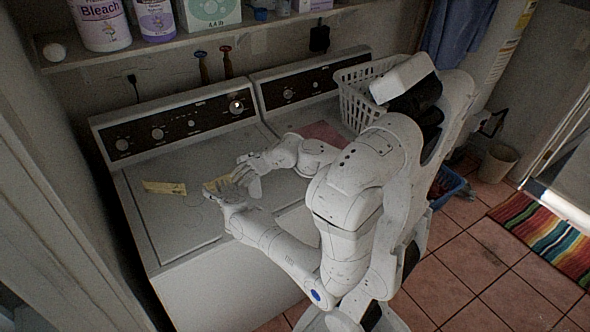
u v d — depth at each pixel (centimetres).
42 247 60.5
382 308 123.8
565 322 188.2
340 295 68.7
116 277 81.5
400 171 60.2
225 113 151.4
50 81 126.9
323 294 68.9
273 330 179.1
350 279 61.9
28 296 67.6
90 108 140.9
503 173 254.6
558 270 211.8
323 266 64.9
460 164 280.6
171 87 155.1
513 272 209.6
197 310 129.8
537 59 224.7
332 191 53.9
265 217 90.0
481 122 239.7
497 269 210.7
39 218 57.9
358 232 53.4
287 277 157.9
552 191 261.9
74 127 142.0
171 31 115.3
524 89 238.2
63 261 66.4
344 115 166.2
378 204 56.3
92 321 80.7
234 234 92.1
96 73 134.0
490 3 169.2
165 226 114.9
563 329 185.4
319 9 143.6
